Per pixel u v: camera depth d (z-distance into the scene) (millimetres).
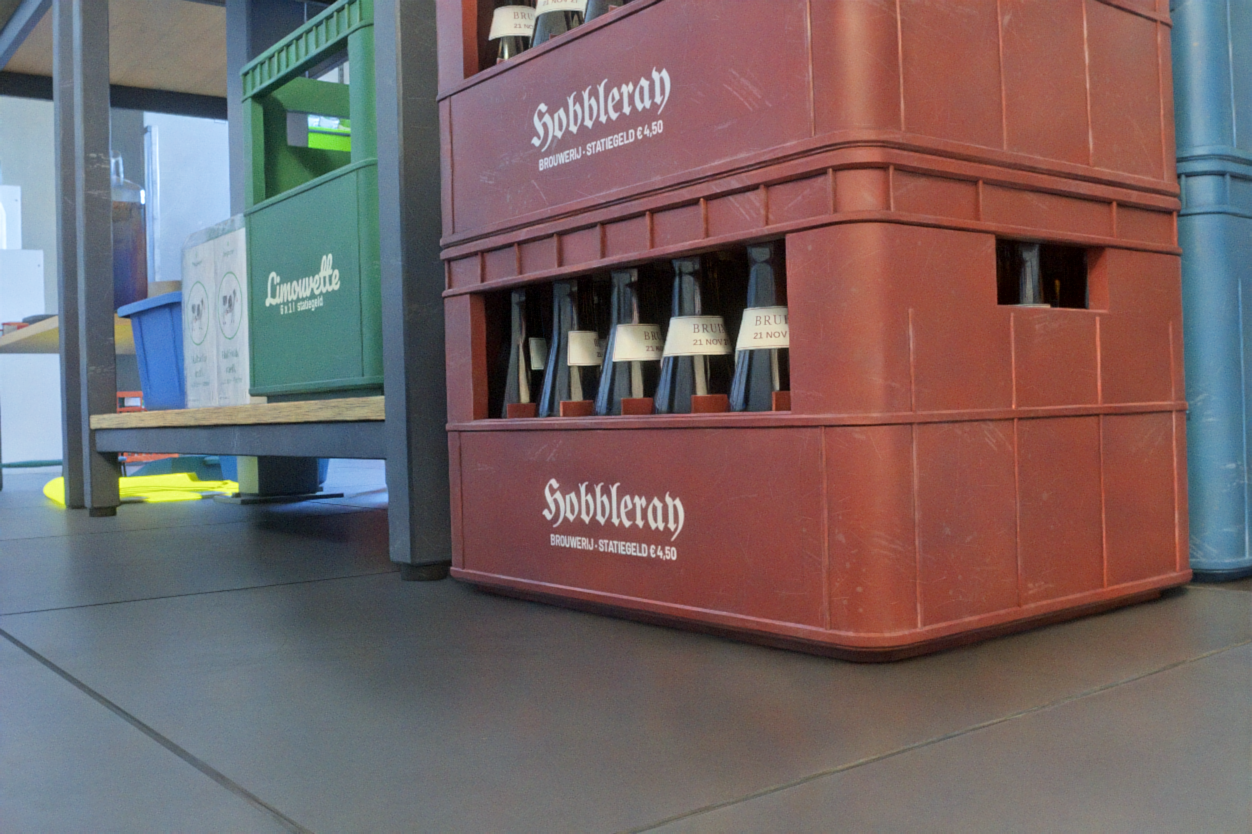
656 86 662
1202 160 757
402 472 910
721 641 639
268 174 1199
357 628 712
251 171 1162
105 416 1584
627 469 691
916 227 570
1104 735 433
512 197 781
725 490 626
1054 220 643
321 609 788
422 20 914
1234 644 581
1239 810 348
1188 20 758
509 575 795
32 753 452
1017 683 519
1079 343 652
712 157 628
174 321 1457
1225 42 762
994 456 604
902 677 540
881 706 489
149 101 2657
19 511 1817
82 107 1649
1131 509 682
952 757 415
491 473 809
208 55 2437
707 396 670
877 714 477
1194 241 760
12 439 3396
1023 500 618
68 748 458
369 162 962
